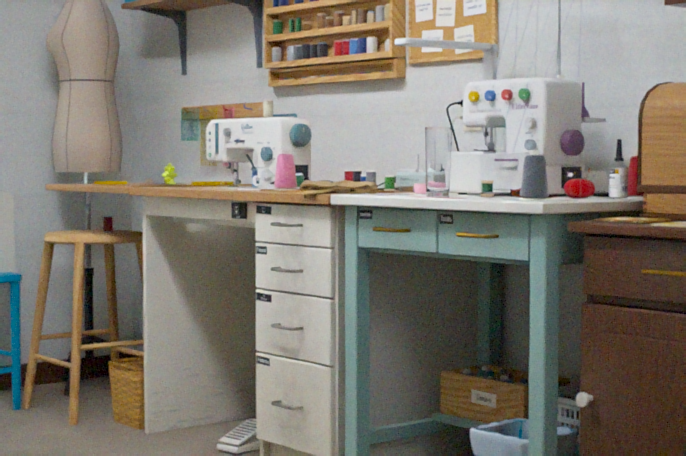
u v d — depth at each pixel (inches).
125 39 196.75
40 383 189.91
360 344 124.07
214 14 178.84
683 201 104.50
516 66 134.57
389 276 130.53
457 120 141.78
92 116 178.23
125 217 198.12
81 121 177.85
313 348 128.53
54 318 191.39
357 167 155.59
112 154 180.31
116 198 197.00
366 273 124.15
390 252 120.53
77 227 193.10
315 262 127.78
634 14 122.35
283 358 132.70
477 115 122.07
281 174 133.41
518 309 135.59
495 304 135.37
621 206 108.81
